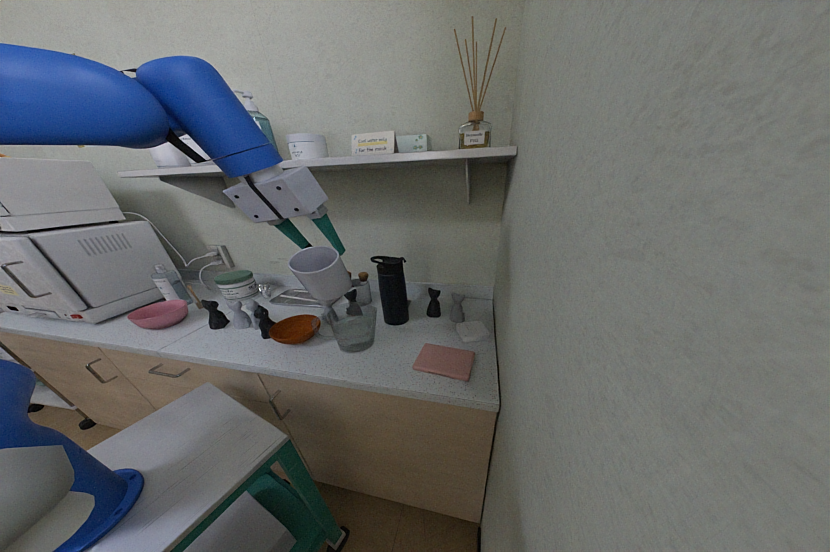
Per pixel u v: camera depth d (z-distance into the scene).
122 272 0.805
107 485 0.366
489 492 0.561
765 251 0.051
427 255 0.824
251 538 0.582
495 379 0.504
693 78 0.072
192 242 1.031
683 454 0.067
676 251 0.074
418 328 0.689
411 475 0.682
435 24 0.546
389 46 0.581
